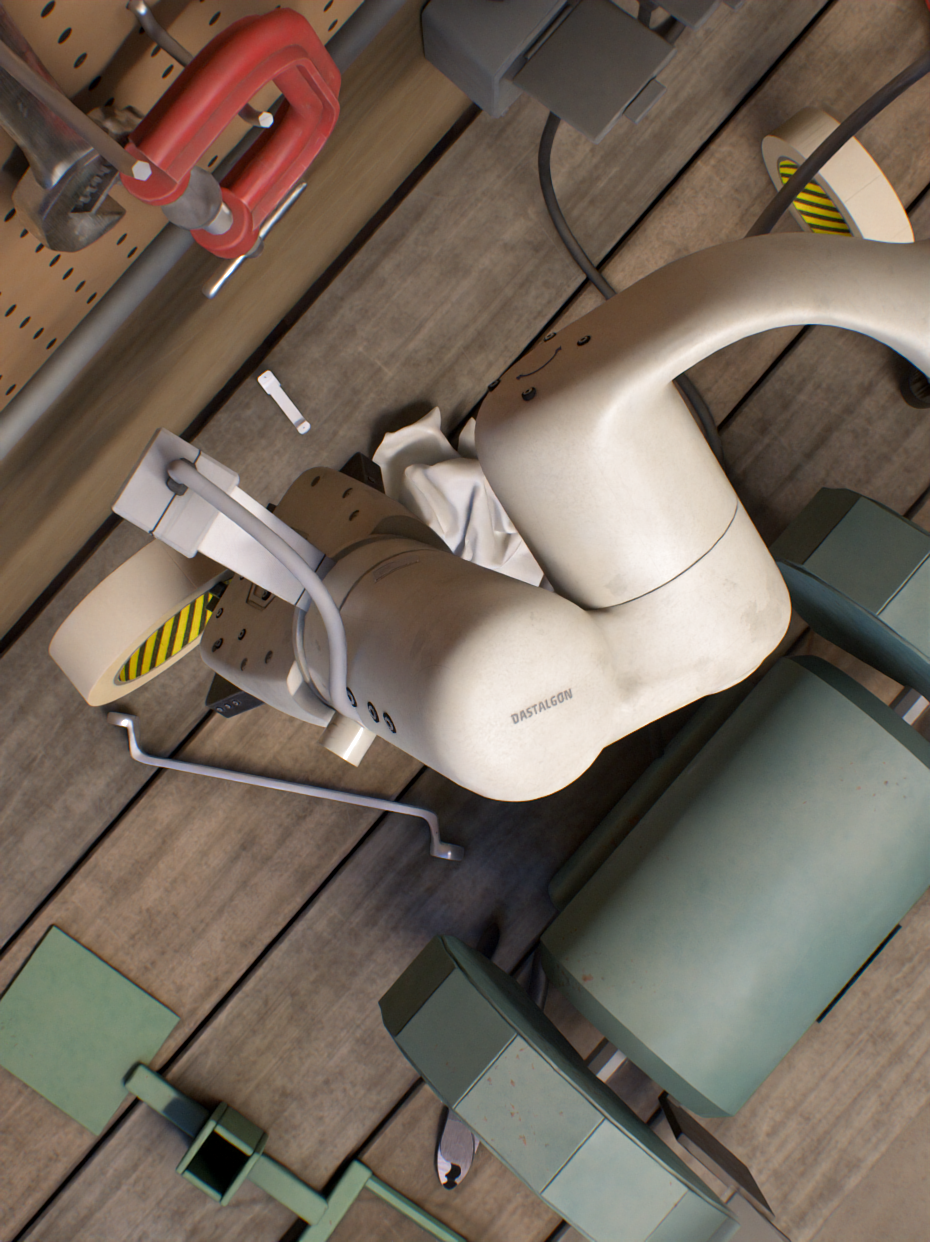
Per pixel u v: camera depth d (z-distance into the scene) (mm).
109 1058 1326
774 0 1364
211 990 1333
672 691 745
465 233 1356
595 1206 1054
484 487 1298
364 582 794
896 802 1104
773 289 711
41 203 676
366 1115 1328
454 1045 1085
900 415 1350
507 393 732
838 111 1360
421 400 1351
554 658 720
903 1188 2213
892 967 1333
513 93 1137
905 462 1349
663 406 726
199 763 1340
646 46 1066
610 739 745
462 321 1353
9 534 1159
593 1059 1160
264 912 1335
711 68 1361
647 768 1329
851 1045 1330
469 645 711
